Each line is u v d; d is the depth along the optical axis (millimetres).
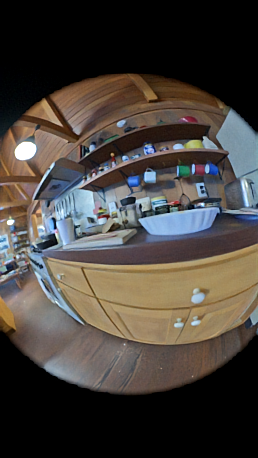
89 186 733
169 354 222
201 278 156
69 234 358
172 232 189
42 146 731
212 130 266
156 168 636
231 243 113
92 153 599
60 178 804
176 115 350
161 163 554
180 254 159
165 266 201
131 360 227
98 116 561
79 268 293
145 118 493
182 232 178
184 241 152
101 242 229
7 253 1614
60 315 663
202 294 136
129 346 375
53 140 731
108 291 266
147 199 688
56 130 402
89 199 966
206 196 574
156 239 190
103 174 600
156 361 186
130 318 280
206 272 150
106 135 703
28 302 648
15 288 829
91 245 243
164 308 220
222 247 123
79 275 307
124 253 200
